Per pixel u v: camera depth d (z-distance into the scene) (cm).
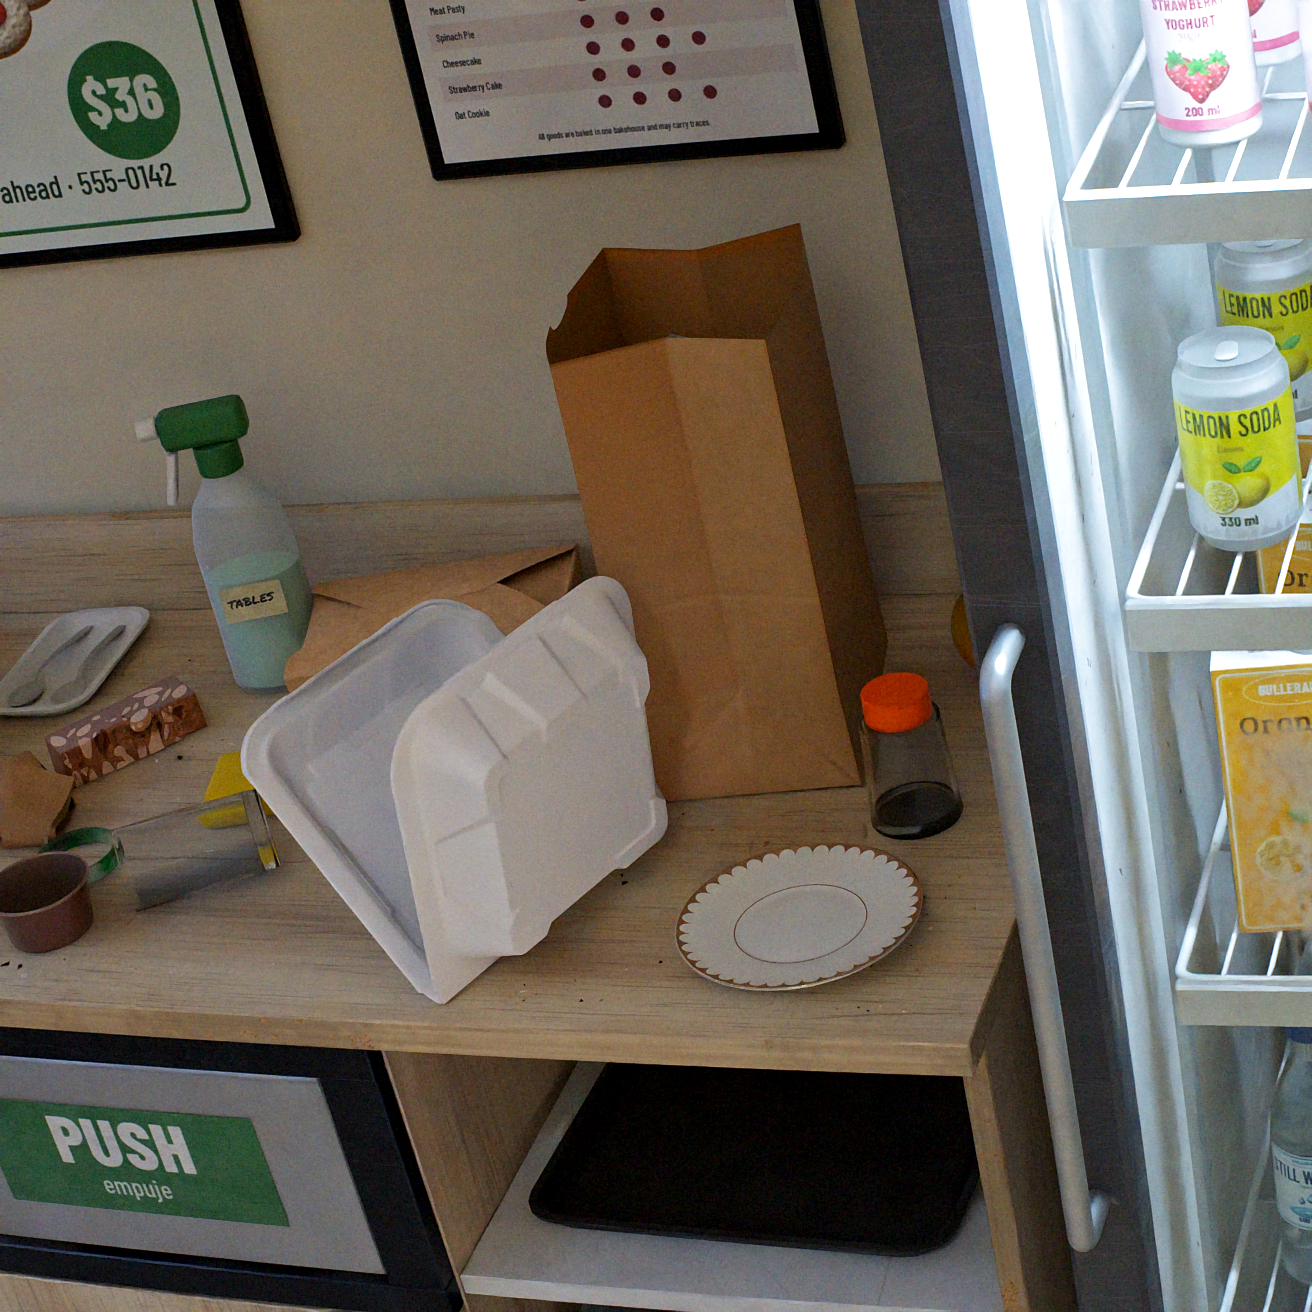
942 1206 194.1
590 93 207.6
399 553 231.6
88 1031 192.1
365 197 220.2
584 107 208.3
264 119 217.9
